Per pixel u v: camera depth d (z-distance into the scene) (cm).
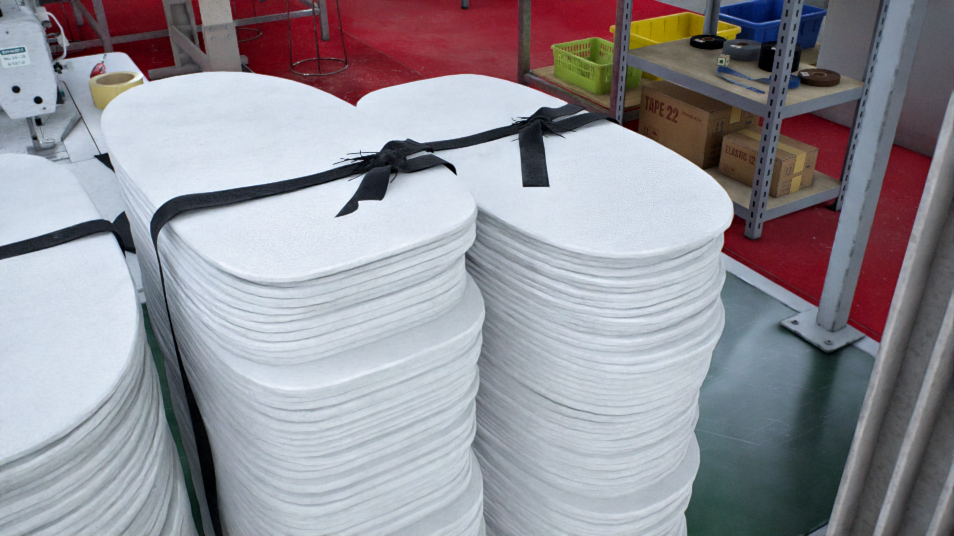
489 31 506.2
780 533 71.6
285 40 495.5
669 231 44.2
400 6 564.8
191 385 48.2
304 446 40.9
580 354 45.6
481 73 434.8
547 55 461.0
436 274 40.6
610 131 56.9
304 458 41.3
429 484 46.6
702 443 81.4
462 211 40.7
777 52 246.4
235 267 36.5
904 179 314.9
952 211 48.0
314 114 52.9
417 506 46.5
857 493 59.3
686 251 44.7
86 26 530.8
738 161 289.1
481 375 53.5
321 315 38.0
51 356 34.7
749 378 90.0
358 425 40.5
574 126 57.0
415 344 39.7
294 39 497.1
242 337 38.1
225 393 41.1
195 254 39.4
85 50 483.2
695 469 54.4
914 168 323.4
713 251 46.1
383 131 50.2
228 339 38.5
